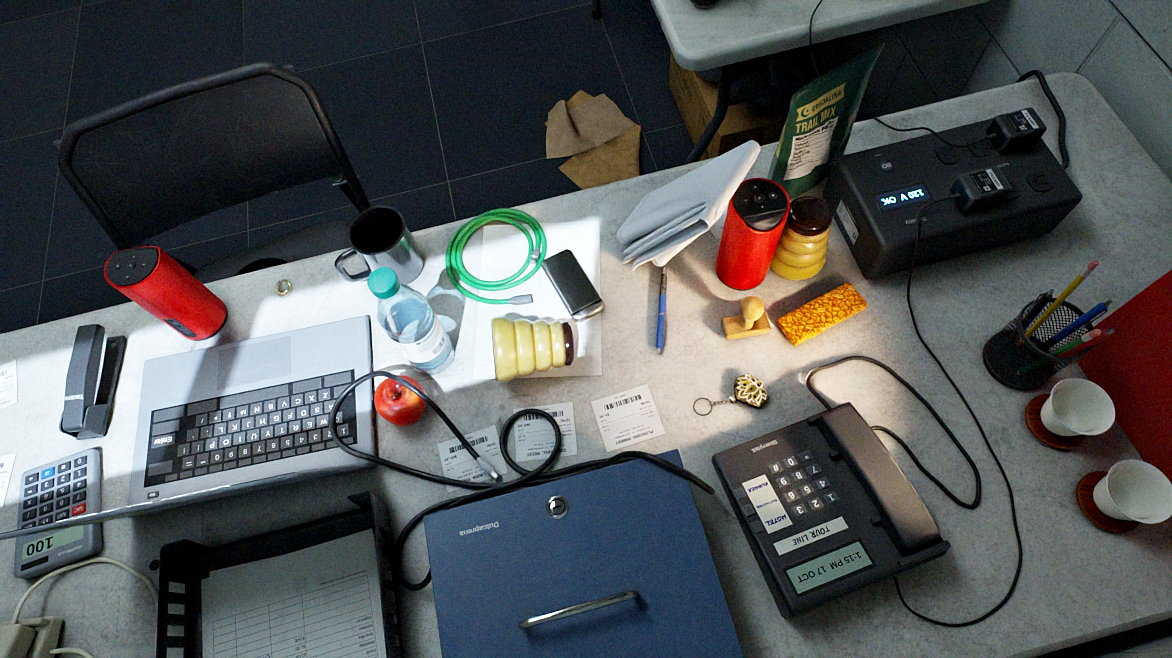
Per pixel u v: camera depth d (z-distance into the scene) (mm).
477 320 961
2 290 1965
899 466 750
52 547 845
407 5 2371
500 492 845
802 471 799
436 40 2284
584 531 736
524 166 2021
